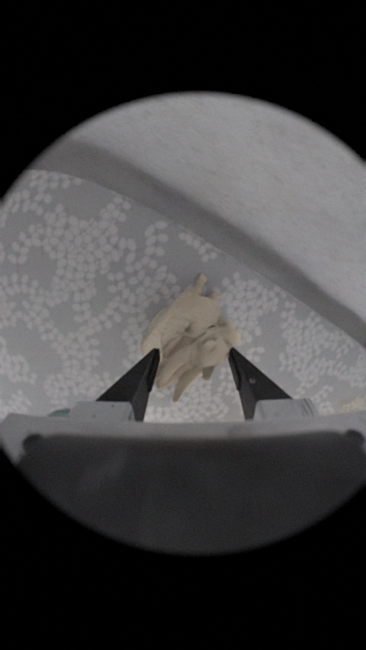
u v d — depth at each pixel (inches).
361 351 10.73
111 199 6.97
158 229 7.51
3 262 6.88
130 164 7.20
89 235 7.19
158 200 10.25
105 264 7.58
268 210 5.62
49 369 8.34
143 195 10.66
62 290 7.57
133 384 3.59
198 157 4.77
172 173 6.39
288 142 2.94
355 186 2.98
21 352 7.94
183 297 5.97
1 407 8.44
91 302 7.88
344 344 10.36
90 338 8.26
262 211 5.87
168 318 5.91
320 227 4.93
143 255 7.69
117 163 7.65
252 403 3.33
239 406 10.37
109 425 2.11
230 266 8.33
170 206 10.27
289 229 6.01
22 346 7.88
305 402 2.89
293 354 9.99
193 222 11.03
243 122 2.98
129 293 8.02
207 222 9.76
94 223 7.10
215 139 3.80
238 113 2.81
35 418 2.11
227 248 12.67
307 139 2.65
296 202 4.51
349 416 2.17
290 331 9.59
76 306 7.83
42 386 8.49
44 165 13.65
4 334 7.61
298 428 2.08
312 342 9.97
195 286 6.97
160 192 8.87
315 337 9.91
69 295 7.67
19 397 8.46
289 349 9.87
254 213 6.28
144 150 5.63
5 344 7.73
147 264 7.81
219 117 3.11
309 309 9.47
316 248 6.16
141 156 6.13
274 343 9.64
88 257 7.41
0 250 6.73
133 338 8.54
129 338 8.52
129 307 8.17
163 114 3.61
